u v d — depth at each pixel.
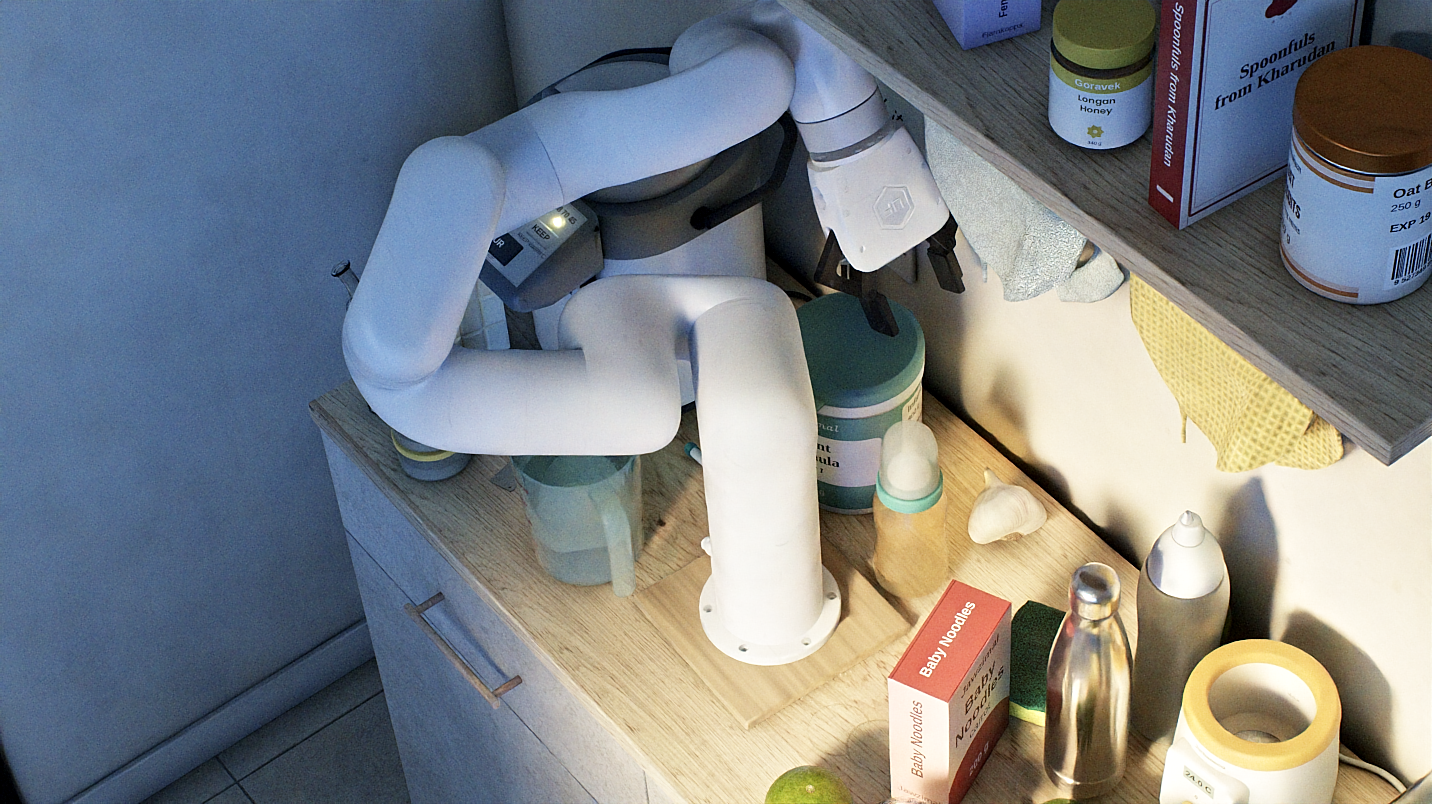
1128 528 2.509
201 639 3.357
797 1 2.104
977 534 2.506
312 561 3.405
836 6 2.090
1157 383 2.347
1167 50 1.815
